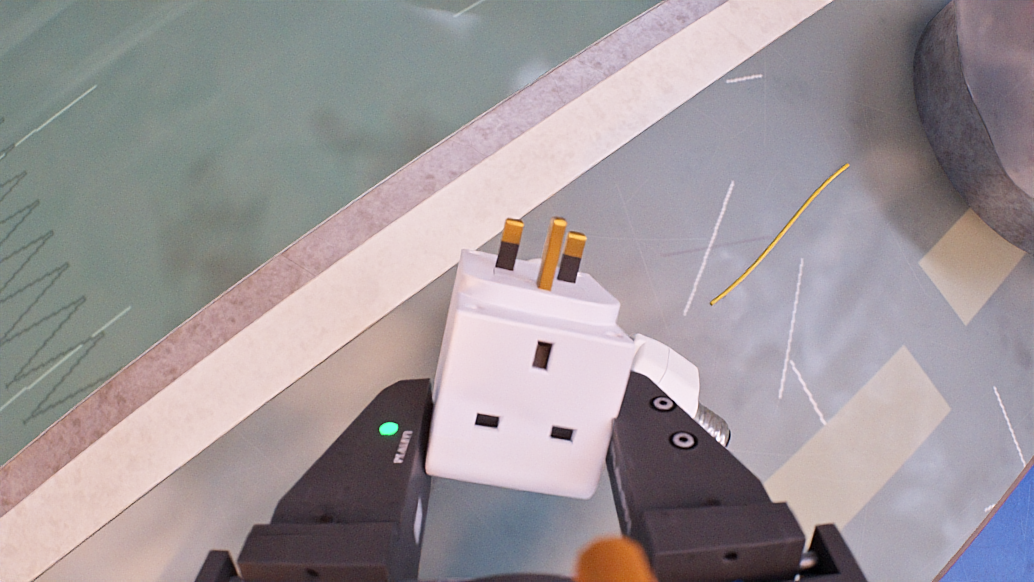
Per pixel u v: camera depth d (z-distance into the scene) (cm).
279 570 12.5
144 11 36.1
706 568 12.6
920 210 34.9
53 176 33.2
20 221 32.5
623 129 35.0
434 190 34.5
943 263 34.2
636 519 14.3
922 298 33.6
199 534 28.8
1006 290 34.1
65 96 34.5
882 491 31.0
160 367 31.4
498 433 17.7
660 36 37.6
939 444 31.7
